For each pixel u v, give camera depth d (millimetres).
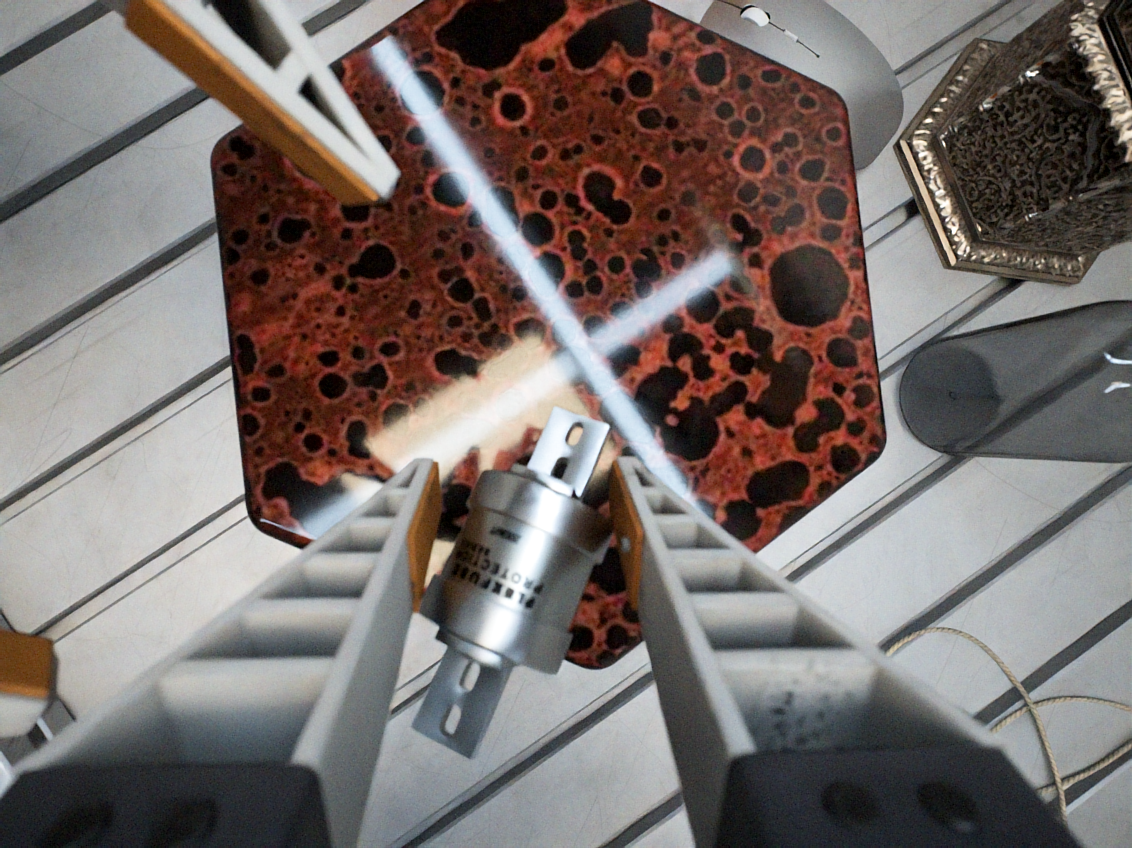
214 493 295
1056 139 251
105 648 290
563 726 315
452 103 218
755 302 223
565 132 220
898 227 320
